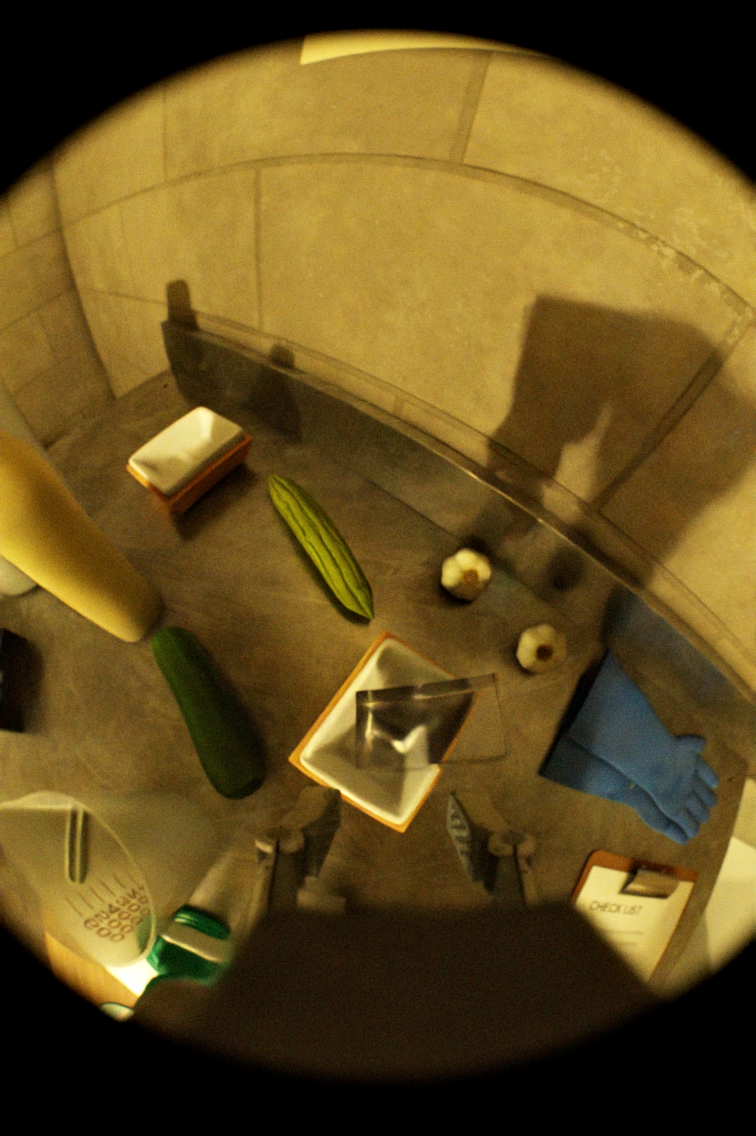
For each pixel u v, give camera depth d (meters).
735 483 0.152
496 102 0.067
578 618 0.324
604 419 0.198
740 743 0.248
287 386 0.347
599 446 0.214
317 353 0.312
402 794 0.201
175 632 0.232
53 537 0.134
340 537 0.304
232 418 0.412
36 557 0.127
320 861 0.065
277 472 0.374
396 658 0.249
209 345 0.369
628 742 0.256
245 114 0.109
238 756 0.186
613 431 0.199
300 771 0.230
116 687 0.230
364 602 0.283
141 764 0.204
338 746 0.225
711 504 0.175
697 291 0.098
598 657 0.315
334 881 0.187
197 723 0.196
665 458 0.183
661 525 0.217
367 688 0.236
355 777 0.207
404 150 0.119
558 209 0.112
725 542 0.181
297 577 0.313
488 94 0.064
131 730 0.216
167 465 0.327
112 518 0.311
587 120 0.054
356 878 0.190
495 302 0.185
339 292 0.243
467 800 0.087
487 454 0.287
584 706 0.271
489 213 0.137
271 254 0.239
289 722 0.248
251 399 0.405
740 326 0.091
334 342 0.290
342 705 0.218
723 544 0.183
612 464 0.216
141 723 0.221
